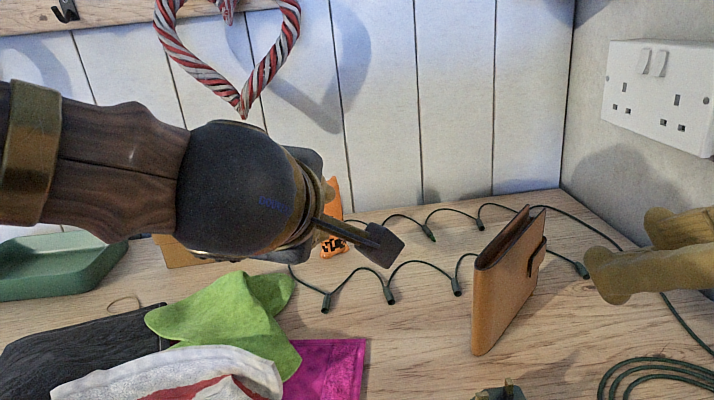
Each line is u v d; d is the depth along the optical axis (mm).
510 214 601
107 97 575
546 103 623
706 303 400
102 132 170
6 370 374
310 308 452
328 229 310
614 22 504
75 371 362
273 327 408
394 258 312
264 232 216
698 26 391
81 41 546
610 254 260
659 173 461
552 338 379
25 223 164
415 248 543
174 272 546
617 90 456
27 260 605
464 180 662
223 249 213
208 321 430
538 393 328
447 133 630
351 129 617
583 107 590
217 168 199
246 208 203
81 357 382
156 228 196
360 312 438
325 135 618
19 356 392
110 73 564
